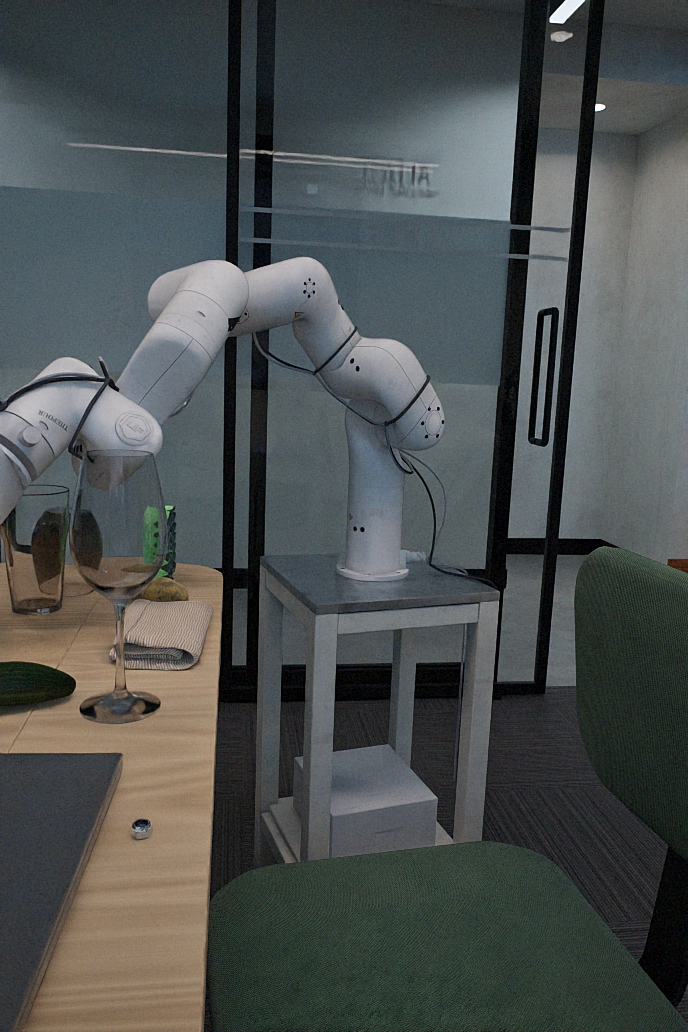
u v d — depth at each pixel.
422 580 1.335
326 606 1.179
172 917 0.440
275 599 1.454
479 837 1.358
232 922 0.870
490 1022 0.740
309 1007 0.752
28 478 0.823
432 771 2.125
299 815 1.482
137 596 1.003
